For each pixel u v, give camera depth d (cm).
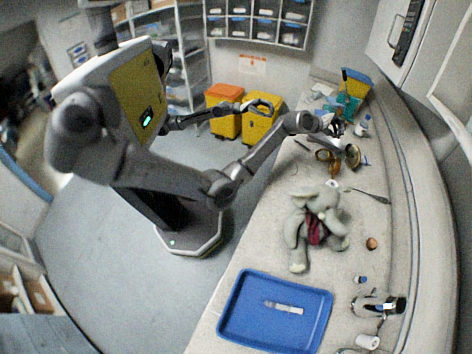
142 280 107.4
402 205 48.5
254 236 49.8
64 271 92.1
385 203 57.1
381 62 42.5
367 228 50.9
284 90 156.5
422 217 33.6
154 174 30.7
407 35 20.9
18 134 254.8
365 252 45.8
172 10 116.9
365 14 67.2
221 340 31.4
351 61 104.8
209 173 46.5
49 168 166.9
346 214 54.4
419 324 14.6
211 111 70.1
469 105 13.4
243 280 41.7
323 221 40.3
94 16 15.7
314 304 37.2
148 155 29.5
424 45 17.7
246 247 47.7
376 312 24.4
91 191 151.2
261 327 33.8
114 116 25.9
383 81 81.0
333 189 38.6
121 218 137.2
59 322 43.3
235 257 45.8
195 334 31.8
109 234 126.2
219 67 162.8
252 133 177.6
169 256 122.1
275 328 33.6
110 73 23.0
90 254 111.0
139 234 130.3
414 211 41.2
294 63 130.2
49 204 128.4
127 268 111.1
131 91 30.7
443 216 24.3
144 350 70.7
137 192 63.8
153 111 42.1
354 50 96.3
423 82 25.5
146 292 102.1
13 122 314.0
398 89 65.9
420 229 32.9
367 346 22.3
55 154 15.4
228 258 124.8
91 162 19.8
